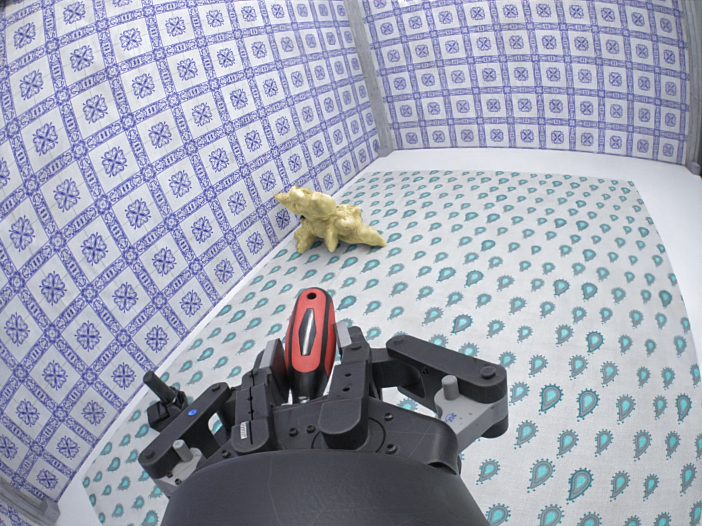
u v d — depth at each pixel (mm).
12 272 244
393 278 609
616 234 542
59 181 319
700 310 322
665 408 245
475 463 296
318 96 901
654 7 449
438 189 886
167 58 457
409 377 128
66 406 320
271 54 704
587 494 214
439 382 104
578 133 894
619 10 540
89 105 339
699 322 308
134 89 415
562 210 662
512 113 977
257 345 537
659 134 713
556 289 479
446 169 1001
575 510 205
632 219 565
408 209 825
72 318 360
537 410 326
